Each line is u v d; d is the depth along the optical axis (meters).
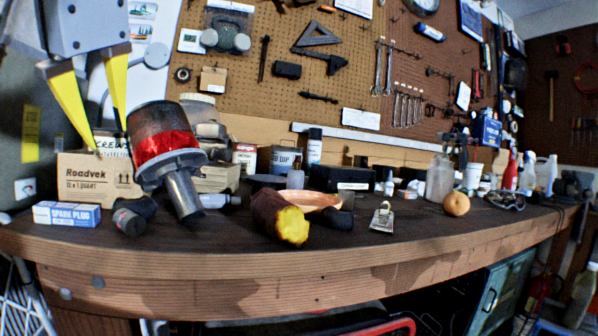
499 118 1.428
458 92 1.319
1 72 0.288
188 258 0.232
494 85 1.465
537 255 1.349
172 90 0.821
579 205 0.807
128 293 0.230
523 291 0.911
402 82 1.159
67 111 0.147
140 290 0.235
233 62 0.885
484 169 1.108
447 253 0.403
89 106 0.737
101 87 0.746
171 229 0.287
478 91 1.326
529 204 0.768
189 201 0.294
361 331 0.439
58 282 0.197
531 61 1.470
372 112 1.140
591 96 0.990
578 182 0.711
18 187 0.382
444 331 0.796
